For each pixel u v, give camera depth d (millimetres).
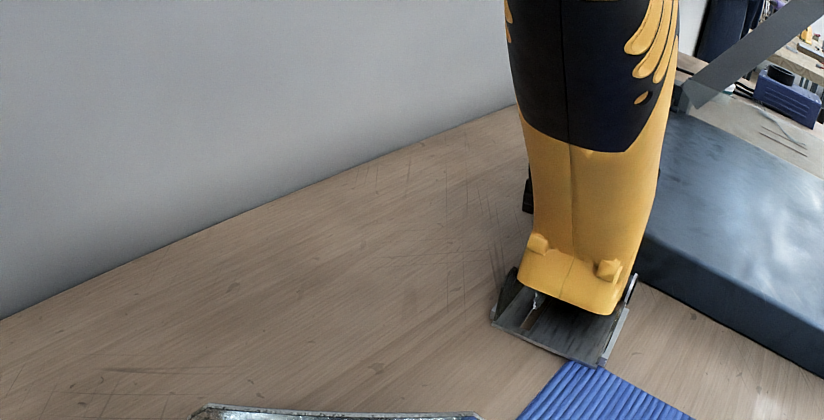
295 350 290
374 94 470
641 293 375
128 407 230
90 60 255
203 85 328
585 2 130
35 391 218
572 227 255
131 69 280
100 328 271
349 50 422
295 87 394
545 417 266
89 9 241
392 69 474
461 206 449
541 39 149
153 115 307
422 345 308
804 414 269
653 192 259
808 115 895
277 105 388
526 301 349
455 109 586
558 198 235
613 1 128
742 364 313
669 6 142
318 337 302
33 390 218
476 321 332
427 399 274
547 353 313
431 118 557
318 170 455
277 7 348
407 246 391
